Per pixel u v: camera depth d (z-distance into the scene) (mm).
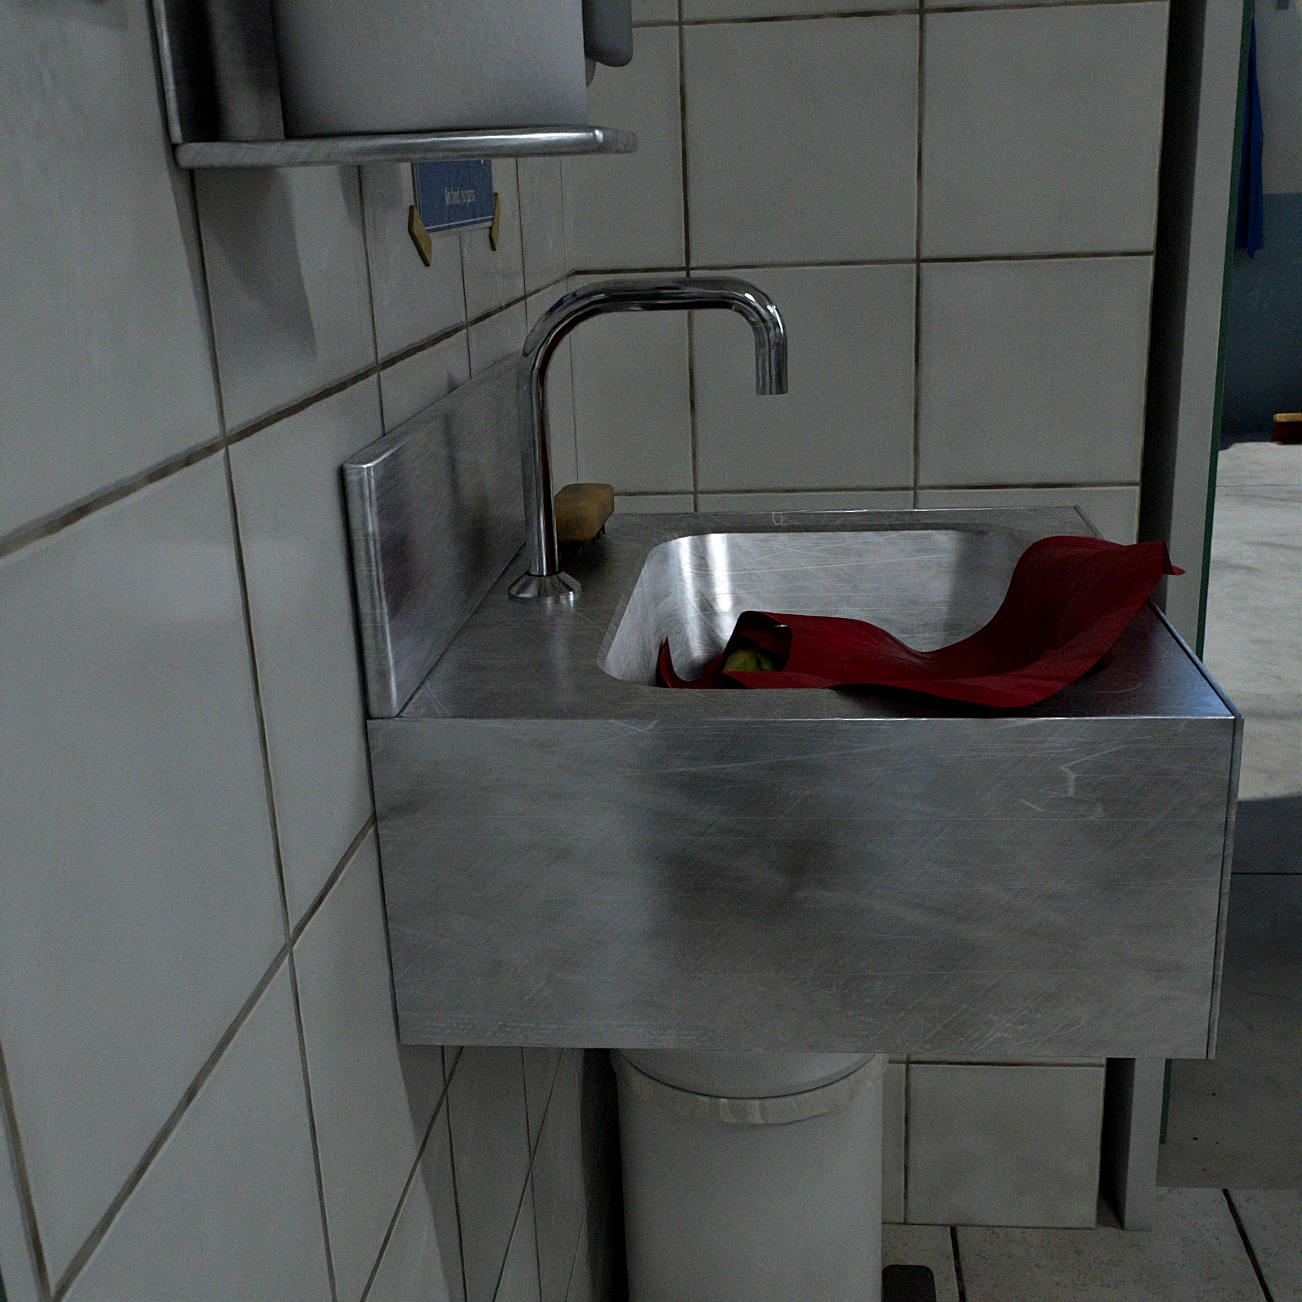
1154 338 1418
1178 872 678
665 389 1364
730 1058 1268
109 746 445
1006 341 1323
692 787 688
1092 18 1237
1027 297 1310
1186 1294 1503
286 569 596
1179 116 1316
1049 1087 1549
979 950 700
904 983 709
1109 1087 1664
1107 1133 1678
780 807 687
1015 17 1242
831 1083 1273
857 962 707
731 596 1045
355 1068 680
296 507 608
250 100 545
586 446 1387
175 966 489
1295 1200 1630
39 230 407
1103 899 686
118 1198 448
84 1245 427
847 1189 1322
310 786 622
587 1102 1371
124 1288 451
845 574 1034
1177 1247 1568
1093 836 677
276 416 586
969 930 697
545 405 849
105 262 445
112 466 448
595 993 726
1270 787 2674
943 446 1356
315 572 631
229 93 525
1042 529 994
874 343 1334
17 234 395
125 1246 452
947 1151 1584
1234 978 2068
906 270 1312
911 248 1306
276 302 587
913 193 1292
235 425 544
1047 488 1359
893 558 1029
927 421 1351
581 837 701
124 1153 452
